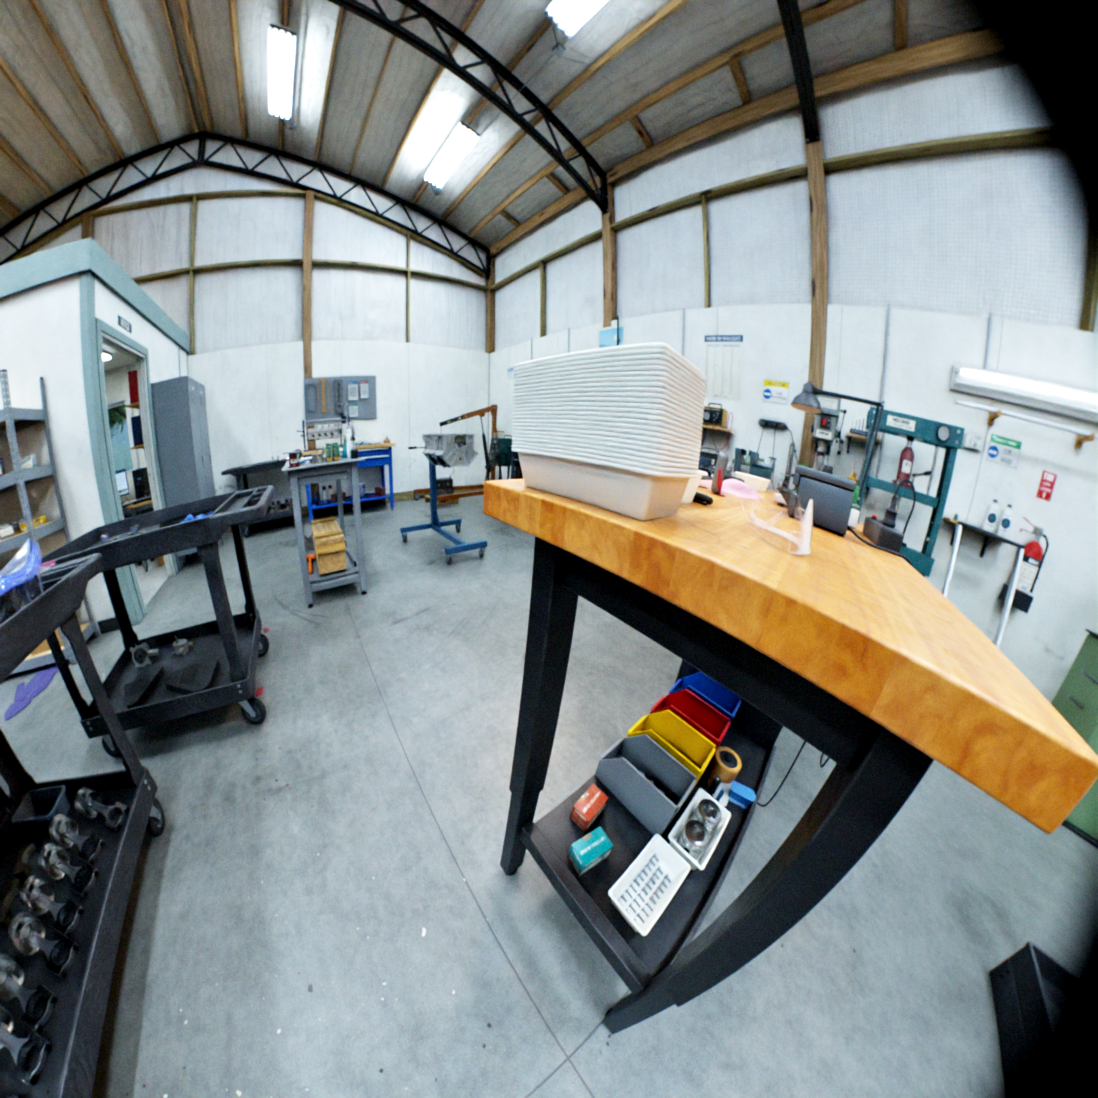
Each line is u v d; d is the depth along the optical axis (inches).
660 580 9.56
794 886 6.37
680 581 8.87
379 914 27.65
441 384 211.41
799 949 15.26
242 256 125.60
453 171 125.28
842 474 57.19
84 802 20.27
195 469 107.86
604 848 25.41
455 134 98.75
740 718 36.65
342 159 123.36
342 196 137.10
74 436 50.31
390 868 32.46
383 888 30.27
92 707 33.68
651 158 80.00
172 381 91.77
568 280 148.54
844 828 5.07
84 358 45.93
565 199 126.52
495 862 33.39
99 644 62.84
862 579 6.53
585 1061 14.84
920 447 33.01
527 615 85.98
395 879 31.34
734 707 36.70
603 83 61.25
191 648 55.54
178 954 18.12
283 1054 14.30
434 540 143.00
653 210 90.21
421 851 34.62
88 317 43.01
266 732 48.81
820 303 49.65
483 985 21.80
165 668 48.82
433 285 188.90
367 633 77.98
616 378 10.14
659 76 49.61
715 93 44.38
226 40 43.09
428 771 45.28
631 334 120.82
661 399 8.91
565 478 14.06
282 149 109.90
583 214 124.40
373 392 189.78
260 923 24.10
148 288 102.22
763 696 8.82
